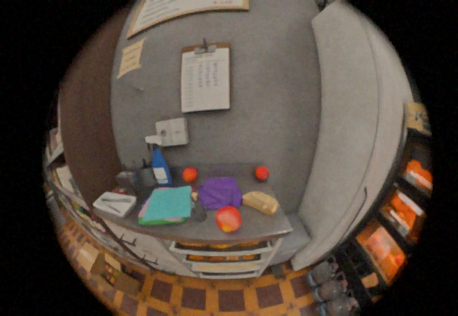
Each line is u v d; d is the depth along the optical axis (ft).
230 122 1.608
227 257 1.447
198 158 1.790
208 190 1.431
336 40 0.588
